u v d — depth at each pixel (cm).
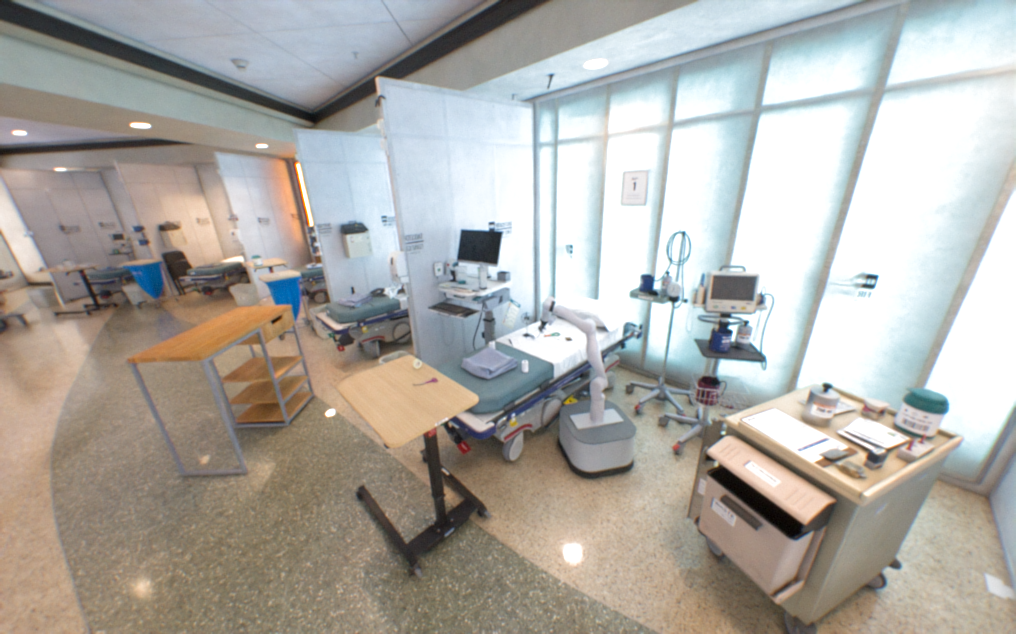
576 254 382.5
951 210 192.3
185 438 298.6
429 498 228.3
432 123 297.1
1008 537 180.0
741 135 250.4
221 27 302.6
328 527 211.8
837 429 146.8
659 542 193.2
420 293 327.6
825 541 128.5
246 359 441.6
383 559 191.6
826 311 242.1
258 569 189.7
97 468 269.3
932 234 199.3
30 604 178.3
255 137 519.1
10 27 242.7
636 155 307.7
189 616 169.7
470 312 295.2
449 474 236.8
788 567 130.1
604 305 329.0
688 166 280.3
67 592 183.1
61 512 231.7
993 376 197.0
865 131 207.2
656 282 325.0
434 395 186.1
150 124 402.2
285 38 329.4
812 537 130.6
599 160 334.0
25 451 292.5
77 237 783.8
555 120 356.9
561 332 310.4
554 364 258.0
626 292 350.4
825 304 241.5
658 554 187.1
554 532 201.8
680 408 286.1
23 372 436.8
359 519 216.0
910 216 203.5
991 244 185.7
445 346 363.2
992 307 190.9
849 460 130.8
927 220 199.3
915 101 191.3
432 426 163.1
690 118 270.3
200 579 186.1
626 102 301.9
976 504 205.7
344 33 325.3
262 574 187.1
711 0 184.7
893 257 212.6
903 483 128.6
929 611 157.4
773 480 130.5
